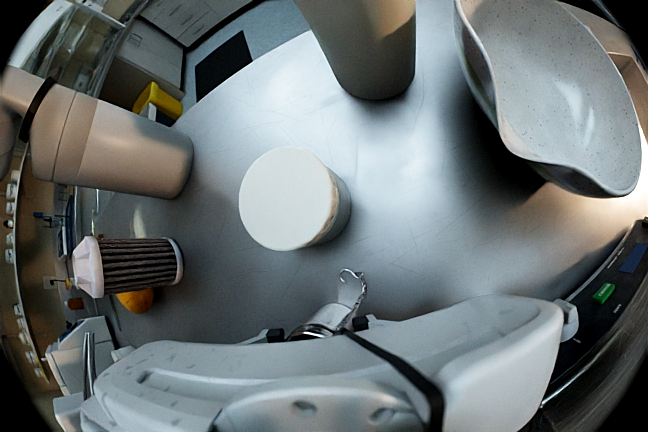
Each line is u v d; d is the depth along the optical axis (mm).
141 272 179
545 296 120
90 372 68
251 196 139
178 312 237
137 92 1241
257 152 211
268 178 136
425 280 158
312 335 121
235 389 58
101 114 116
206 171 231
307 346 89
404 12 87
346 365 68
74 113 84
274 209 133
